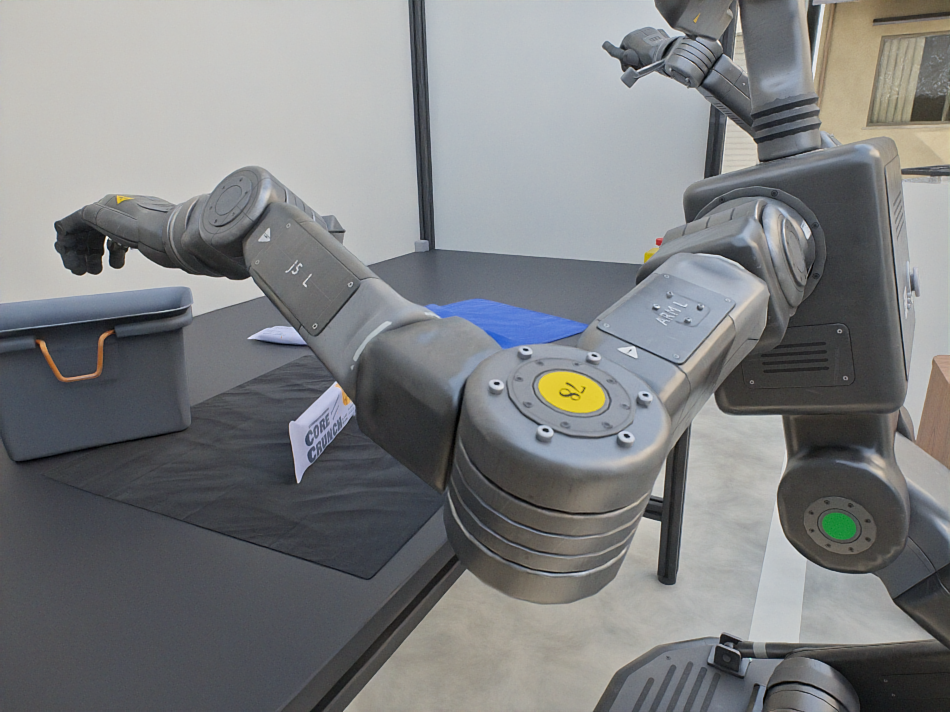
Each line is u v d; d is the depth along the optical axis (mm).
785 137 679
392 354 324
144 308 744
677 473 1576
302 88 1323
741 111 1112
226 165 1188
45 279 945
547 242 1620
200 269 510
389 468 626
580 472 256
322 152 1397
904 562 696
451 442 308
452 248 1759
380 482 602
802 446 702
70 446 667
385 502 569
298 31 1294
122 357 658
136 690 385
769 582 1684
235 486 601
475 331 350
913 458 735
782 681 953
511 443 263
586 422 275
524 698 1360
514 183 1617
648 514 1647
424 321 347
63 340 629
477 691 1379
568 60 1468
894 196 634
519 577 291
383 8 1506
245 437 698
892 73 8696
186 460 651
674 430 358
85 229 586
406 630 502
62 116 936
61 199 949
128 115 1018
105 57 977
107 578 483
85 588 473
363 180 1527
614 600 1632
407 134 1652
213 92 1144
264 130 1253
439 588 541
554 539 276
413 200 1714
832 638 1502
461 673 1425
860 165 555
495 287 1334
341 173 1458
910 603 672
